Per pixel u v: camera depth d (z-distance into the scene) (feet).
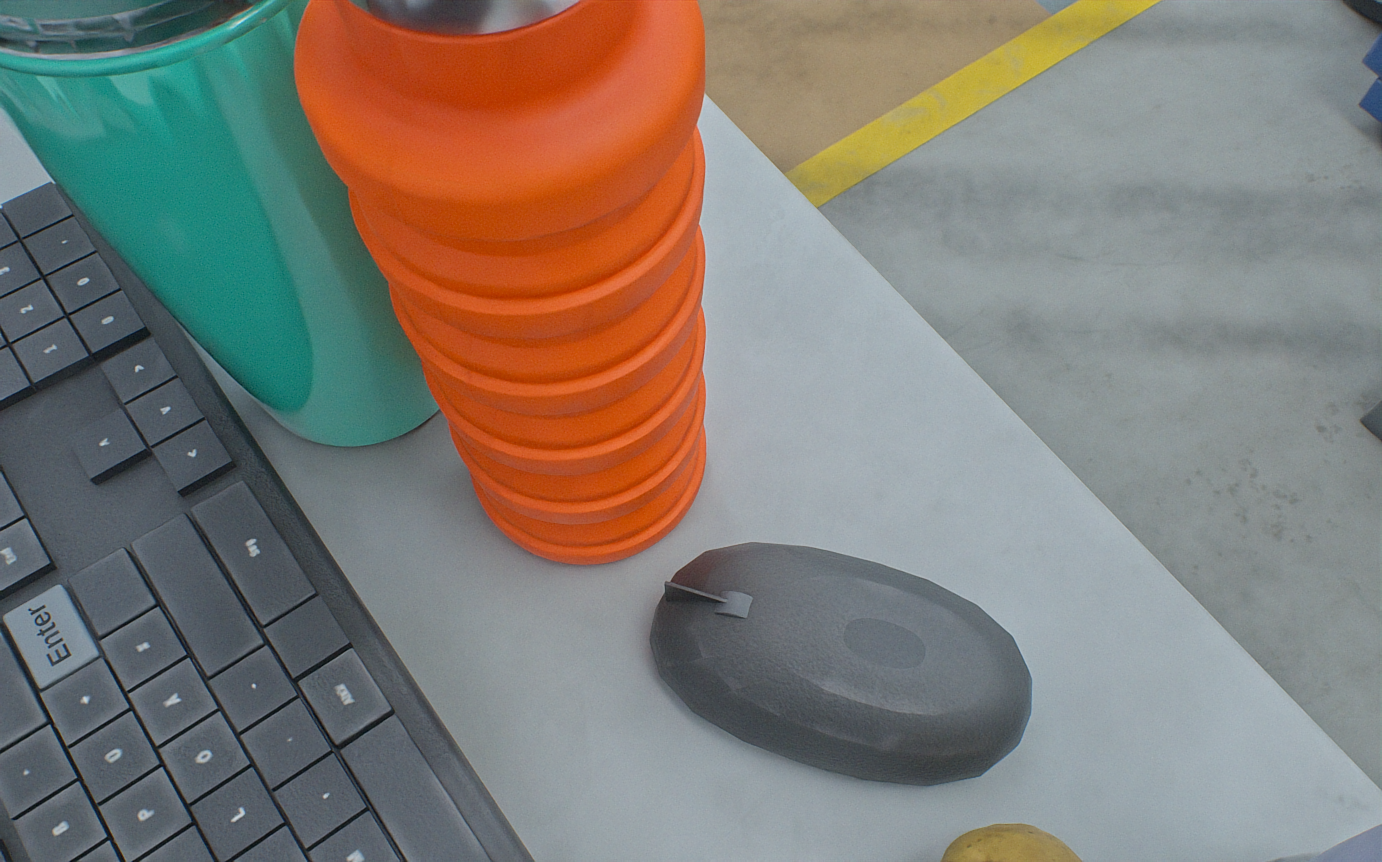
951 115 5.187
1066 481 1.222
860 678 1.007
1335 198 4.985
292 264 0.908
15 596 1.095
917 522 1.202
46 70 0.697
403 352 1.102
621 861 1.054
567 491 1.025
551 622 1.154
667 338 0.864
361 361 1.069
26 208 1.290
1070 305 4.743
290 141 0.806
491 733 1.105
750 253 1.352
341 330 1.012
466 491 1.218
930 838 1.063
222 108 0.751
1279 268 4.824
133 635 1.066
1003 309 4.734
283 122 0.789
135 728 1.027
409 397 1.177
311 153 0.827
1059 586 1.171
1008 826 0.975
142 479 1.157
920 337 1.301
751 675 1.027
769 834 1.064
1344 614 4.158
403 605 1.162
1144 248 4.869
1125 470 4.412
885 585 1.048
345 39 0.658
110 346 1.214
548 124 0.638
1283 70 5.310
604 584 1.172
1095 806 1.075
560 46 0.606
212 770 1.012
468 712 1.114
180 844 0.983
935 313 4.726
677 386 0.962
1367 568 4.236
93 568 1.095
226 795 1.003
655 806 1.075
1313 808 1.074
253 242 0.870
